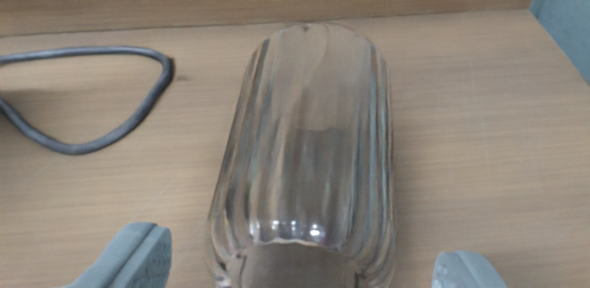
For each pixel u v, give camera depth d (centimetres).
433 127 25.4
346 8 31.8
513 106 26.6
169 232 12.6
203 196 22.1
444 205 21.9
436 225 21.2
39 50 28.8
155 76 28.1
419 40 30.8
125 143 24.4
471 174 23.2
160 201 21.9
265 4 31.0
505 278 19.5
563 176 23.2
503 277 19.5
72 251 20.1
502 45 30.5
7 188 22.3
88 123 25.3
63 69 28.4
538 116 26.1
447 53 29.9
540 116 26.1
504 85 27.8
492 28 31.8
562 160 23.9
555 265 19.9
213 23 31.5
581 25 31.5
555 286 19.2
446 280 11.9
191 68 28.6
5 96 26.7
